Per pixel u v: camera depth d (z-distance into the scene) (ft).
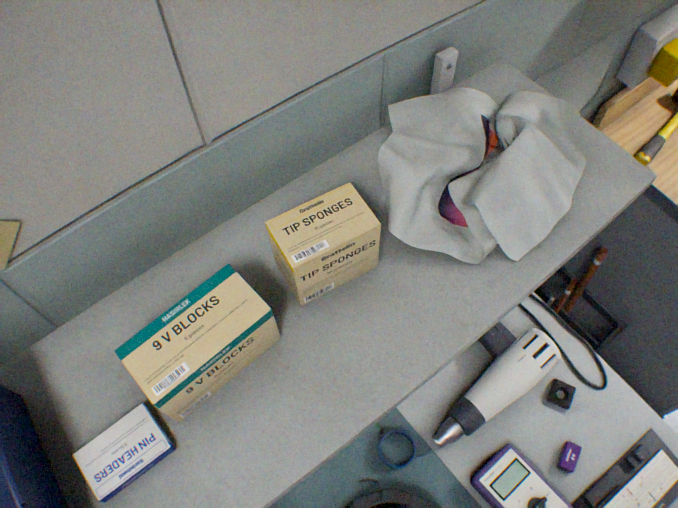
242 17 1.220
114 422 1.324
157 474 1.256
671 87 4.072
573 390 2.750
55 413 1.334
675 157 3.662
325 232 1.351
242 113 1.454
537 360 2.628
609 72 3.231
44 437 1.299
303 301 1.475
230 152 1.535
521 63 2.334
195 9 1.121
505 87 1.959
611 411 2.716
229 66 1.304
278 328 1.462
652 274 3.986
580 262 4.674
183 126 1.346
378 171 1.747
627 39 3.028
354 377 1.386
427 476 2.570
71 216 1.301
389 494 2.401
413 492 2.531
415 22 1.649
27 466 1.129
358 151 1.793
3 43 0.889
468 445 2.652
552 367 2.705
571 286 4.123
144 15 1.050
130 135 1.252
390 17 1.557
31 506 1.027
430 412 2.748
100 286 1.563
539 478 2.436
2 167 1.069
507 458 2.493
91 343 1.440
